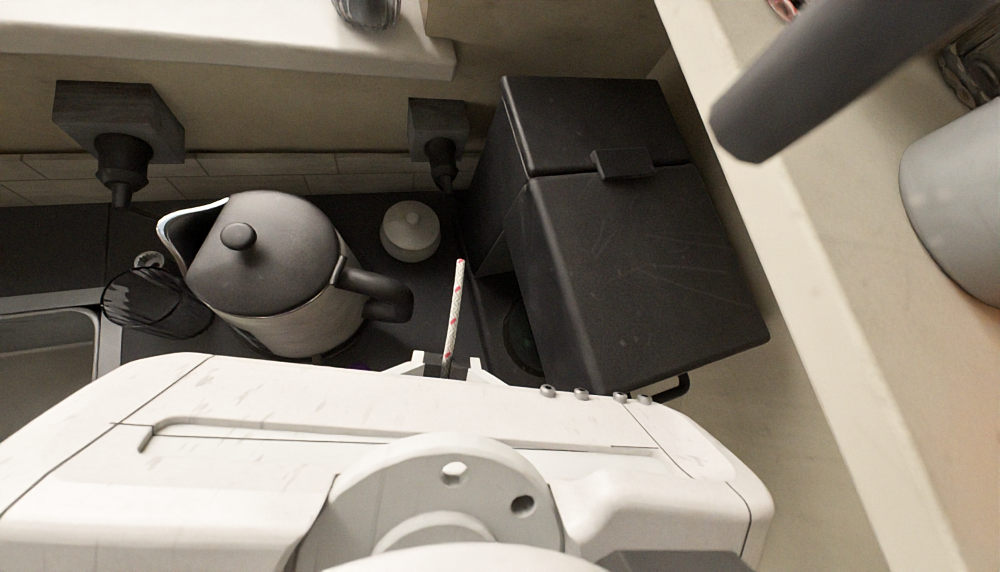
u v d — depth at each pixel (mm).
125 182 357
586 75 488
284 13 340
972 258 131
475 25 385
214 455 90
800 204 129
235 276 310
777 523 415
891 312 125
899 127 169
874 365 115
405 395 128
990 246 126
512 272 594
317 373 130
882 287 128
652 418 149
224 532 71
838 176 141
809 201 130
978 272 132
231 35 317
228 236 300
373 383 131
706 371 480
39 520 65
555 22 402
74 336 523
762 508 97
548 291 316
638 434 135
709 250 350
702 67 157
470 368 182
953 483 109
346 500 82
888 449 113
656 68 498
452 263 610
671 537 90
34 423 85
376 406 118
